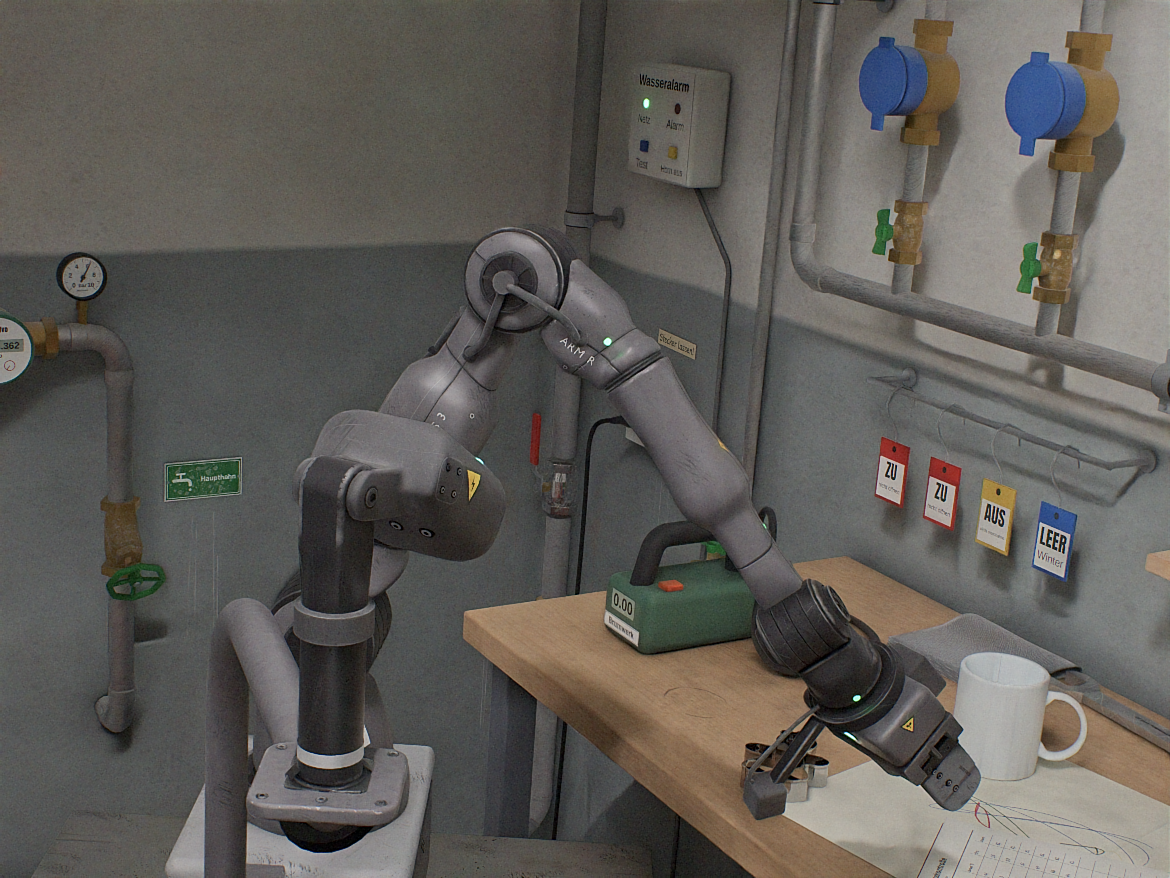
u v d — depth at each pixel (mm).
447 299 2636
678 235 2420
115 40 2270
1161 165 1663
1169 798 1521
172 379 2441
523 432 2775
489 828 1904
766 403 2268
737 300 2306
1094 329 1757
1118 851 1415
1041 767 1563
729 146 2294
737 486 1089
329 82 2439
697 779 1492
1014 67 1824
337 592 679
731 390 2336
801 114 2154
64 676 2482
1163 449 1691
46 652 2457
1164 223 1667
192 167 2371
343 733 698
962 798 1175
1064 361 1659
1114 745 1623
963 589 1962
